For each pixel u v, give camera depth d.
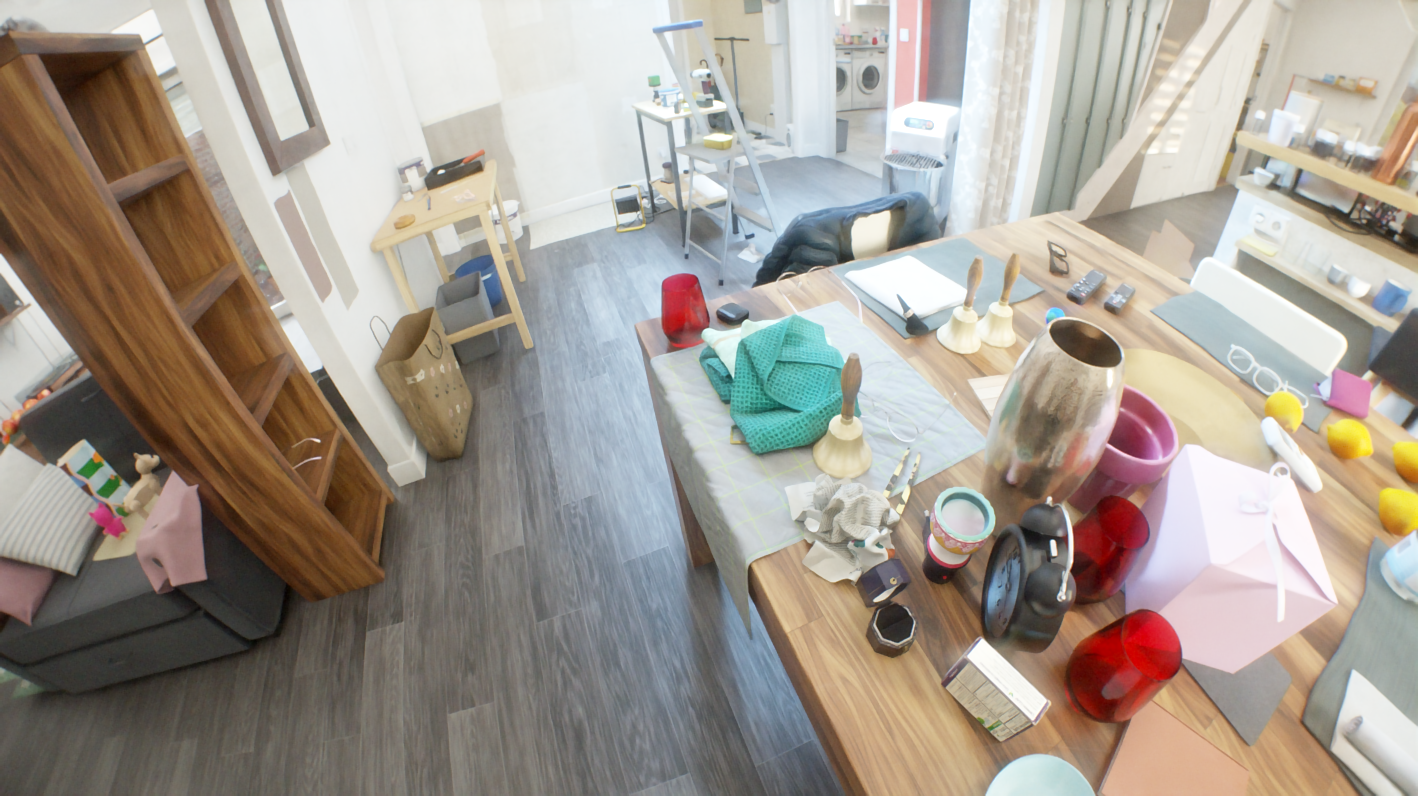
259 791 0.861
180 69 0.725
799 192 3.559
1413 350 0.485
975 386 0.684
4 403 1.343
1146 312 0.785
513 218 3.462
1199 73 2.456
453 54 2.817
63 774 0.754
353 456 1.493
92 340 0.645
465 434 1.878
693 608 1.274
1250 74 2.678
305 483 1.135
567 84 3.253
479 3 2.674
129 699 0.999
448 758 0.989
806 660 0.441
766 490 0.605
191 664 1.134
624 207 3.272
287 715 1.042
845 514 0.498
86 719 0.911
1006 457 0.428
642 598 1.312
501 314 2.657
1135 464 0.401
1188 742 0.274
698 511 0.808
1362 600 0.290
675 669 1.149
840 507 0.514
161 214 0.826
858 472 0.598
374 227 1.848
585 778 0.956
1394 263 0.687
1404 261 0.659
